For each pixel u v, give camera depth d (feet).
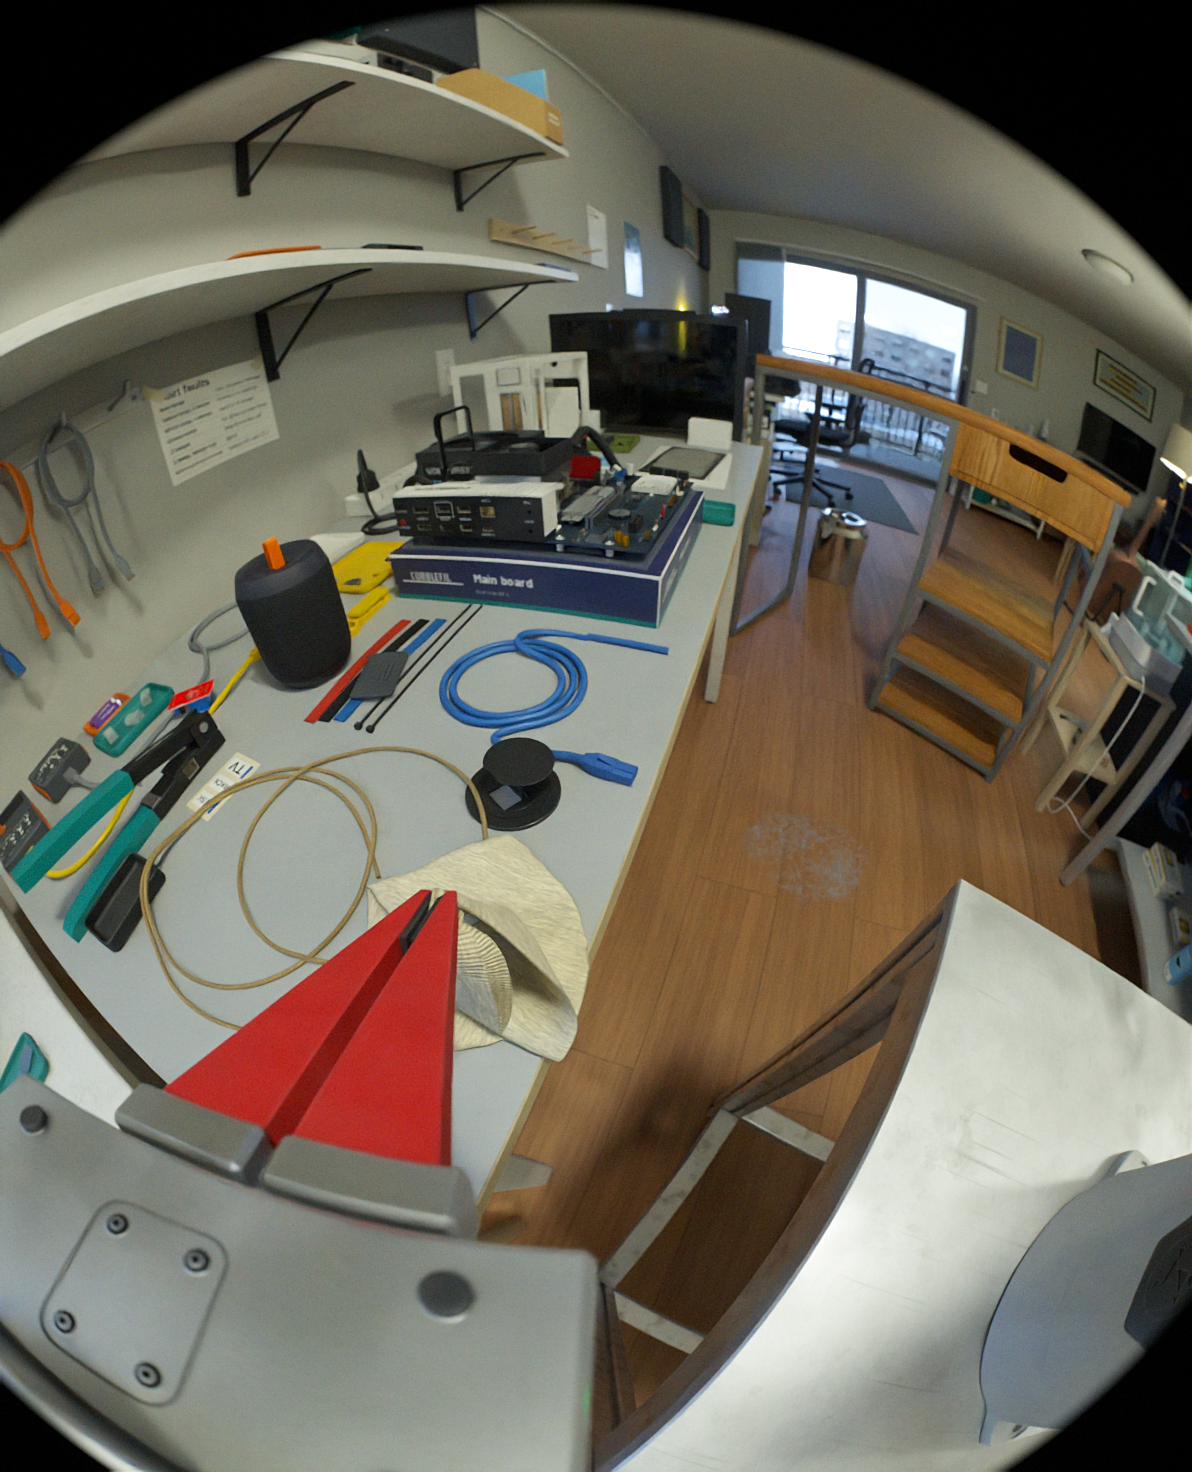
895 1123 0.585
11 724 1.252
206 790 1.170
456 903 0.551
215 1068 0.268
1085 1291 0.190
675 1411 0.348
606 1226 2.332
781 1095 1.780
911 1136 0.565
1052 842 3.654
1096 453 7.208
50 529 1.154
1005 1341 0.246
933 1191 0.498
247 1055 0.287
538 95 1.050
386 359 2.419
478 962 0.563
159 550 1.701
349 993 0.371
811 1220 0.571
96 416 1.088
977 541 8.728
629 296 5.298
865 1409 0.270
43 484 1.032
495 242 2.607
